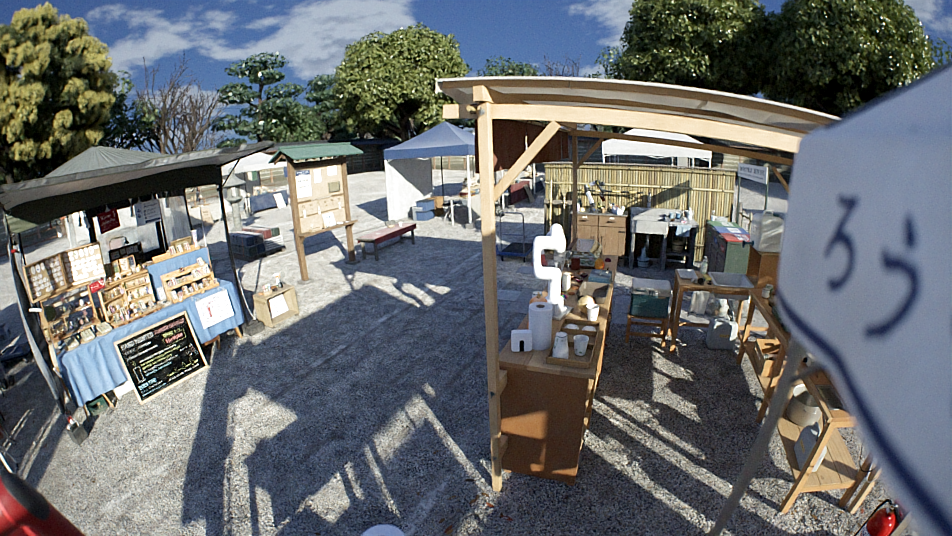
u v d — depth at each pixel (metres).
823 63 10.730
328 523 1.647
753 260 3.145
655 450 2.144
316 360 3.412
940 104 0.157
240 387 2.849
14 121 6.252
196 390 2.692
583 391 1.752
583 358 1.835
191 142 22.995
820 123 0.953
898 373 0.140
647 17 17.599
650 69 18.612
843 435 1.734
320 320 4.347
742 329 3.336
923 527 0.065
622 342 3.615
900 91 0.259
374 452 2.269
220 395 2.692
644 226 5.577
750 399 2.465
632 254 5.801
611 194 6.226
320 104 35.967
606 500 1.805
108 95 12.518
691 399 2.599
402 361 3.452
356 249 7.707
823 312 0.275
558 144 3.130
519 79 1.333
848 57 9.252
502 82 1.359
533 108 1.399
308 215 5.639
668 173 5.768
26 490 0.191
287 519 1.617
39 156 8.469
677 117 1.208
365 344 3.772
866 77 9.523
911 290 0.143
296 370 3.217
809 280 0.318
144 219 2.634
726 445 2.044
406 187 10.870
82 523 0.946
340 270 6.283
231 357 3.349
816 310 0.291
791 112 0.986
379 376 3.195
